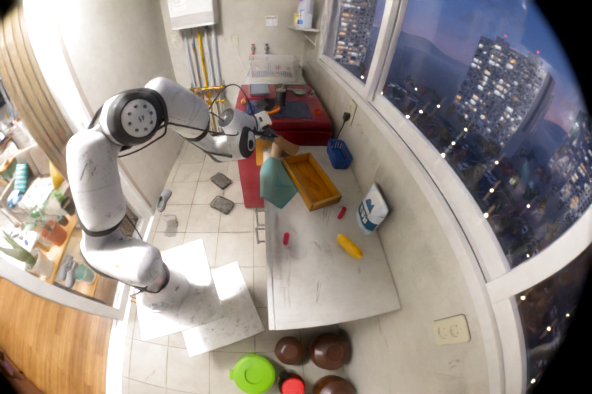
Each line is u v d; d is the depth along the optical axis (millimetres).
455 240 347
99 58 761
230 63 1877
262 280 1295
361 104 792
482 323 221
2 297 660
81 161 239
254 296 1220
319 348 830
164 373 826
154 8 1158
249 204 1622
